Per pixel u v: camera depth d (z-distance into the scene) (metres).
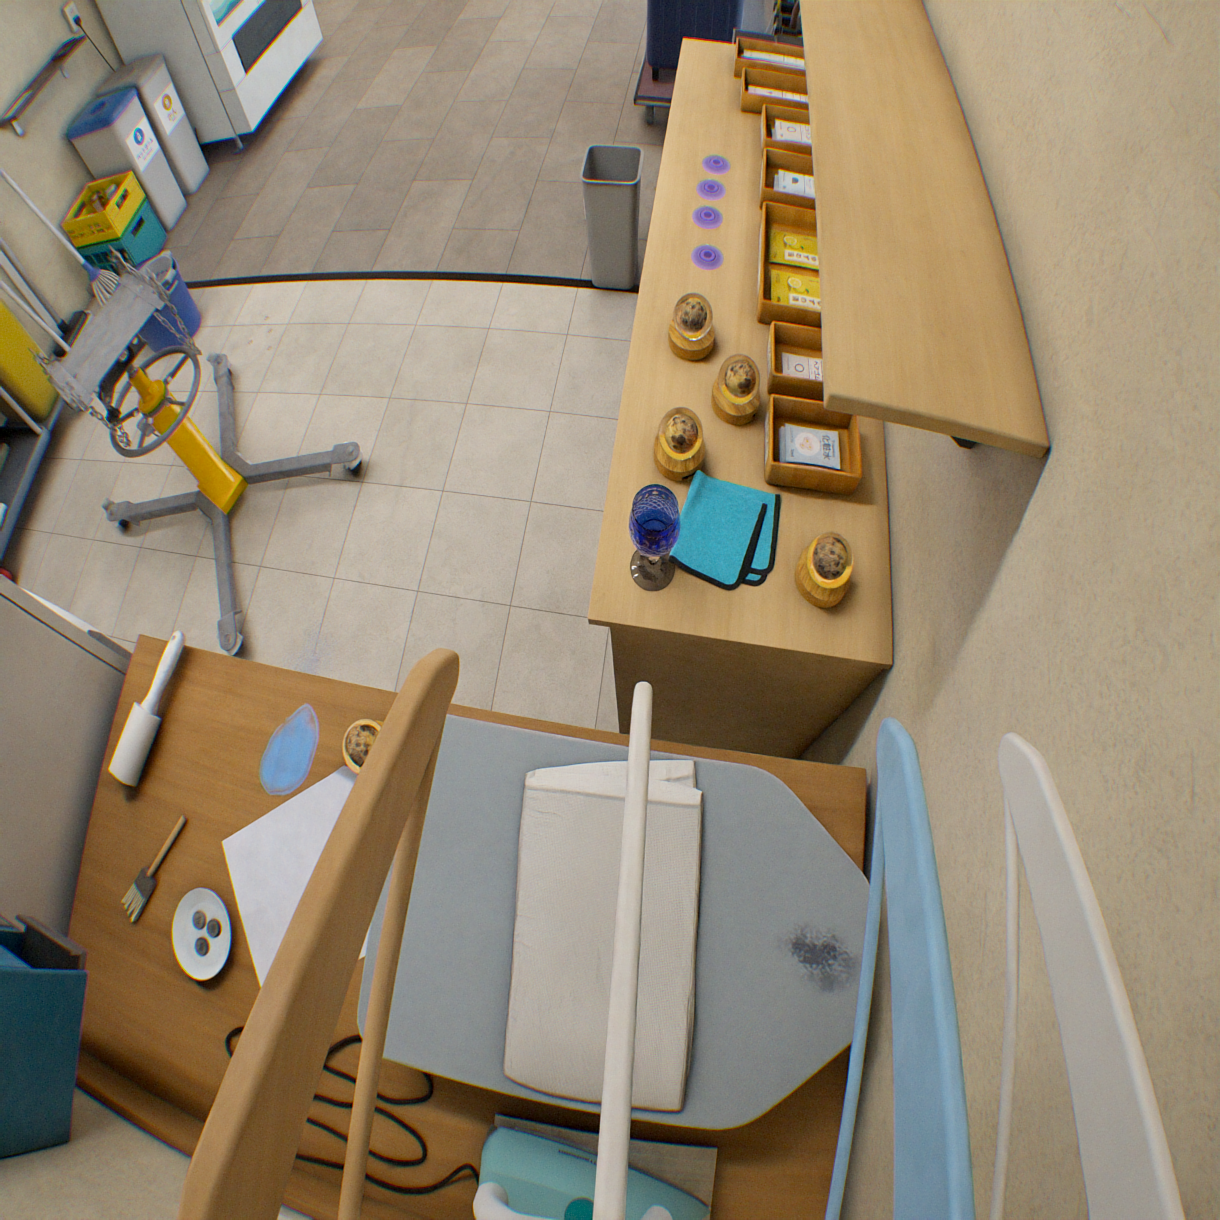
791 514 0.900
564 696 1.744
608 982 0.645
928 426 0.483
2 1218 0.295
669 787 0.720
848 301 0.512
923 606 0.742
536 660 1.778
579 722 1.721
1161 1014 0.265
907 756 0.235
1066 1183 0.301
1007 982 0.232
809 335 0.974
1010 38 0.504
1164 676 0.314
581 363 2.126
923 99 0.643
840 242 0.538
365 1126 0.211
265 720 0.846
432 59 2.914
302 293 2.284
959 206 0.568
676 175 1.159
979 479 0.609
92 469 2.026
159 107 2.182
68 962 0.527
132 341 1.303
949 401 0.478
